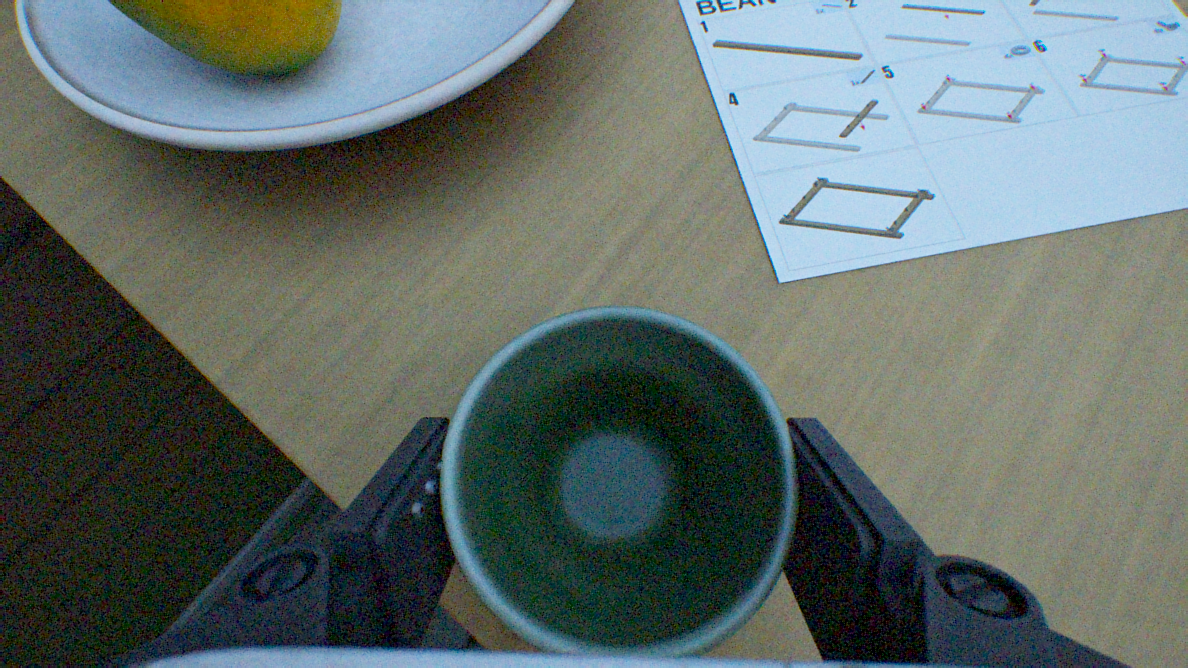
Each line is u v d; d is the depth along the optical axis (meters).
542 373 0.115
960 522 0.145
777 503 0.093
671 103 0.203
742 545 0.099
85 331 0.415
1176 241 0.173
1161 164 0.183
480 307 0.175
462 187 0.193
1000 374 0.159
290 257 0.186
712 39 0.213
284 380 0.169
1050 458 0.150
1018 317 0.166
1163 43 0.202
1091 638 0.134
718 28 0.215
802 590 0.091
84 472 0.491
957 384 0.159
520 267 0.180
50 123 0.214
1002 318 0.166
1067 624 0.135
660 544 0.135
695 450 0.132
